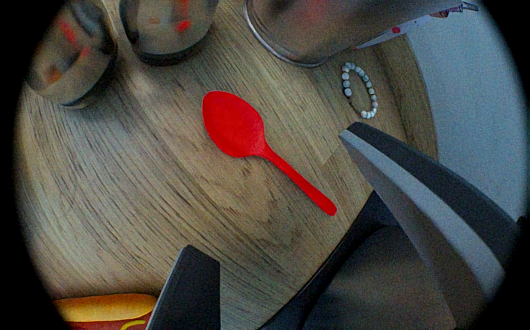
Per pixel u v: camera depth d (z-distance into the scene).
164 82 0.095
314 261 0.160
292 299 0.146
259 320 0.132
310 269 0.158
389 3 0.056
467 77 0.130
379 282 0.122
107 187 0.079
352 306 0.122
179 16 0.055
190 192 0.106
